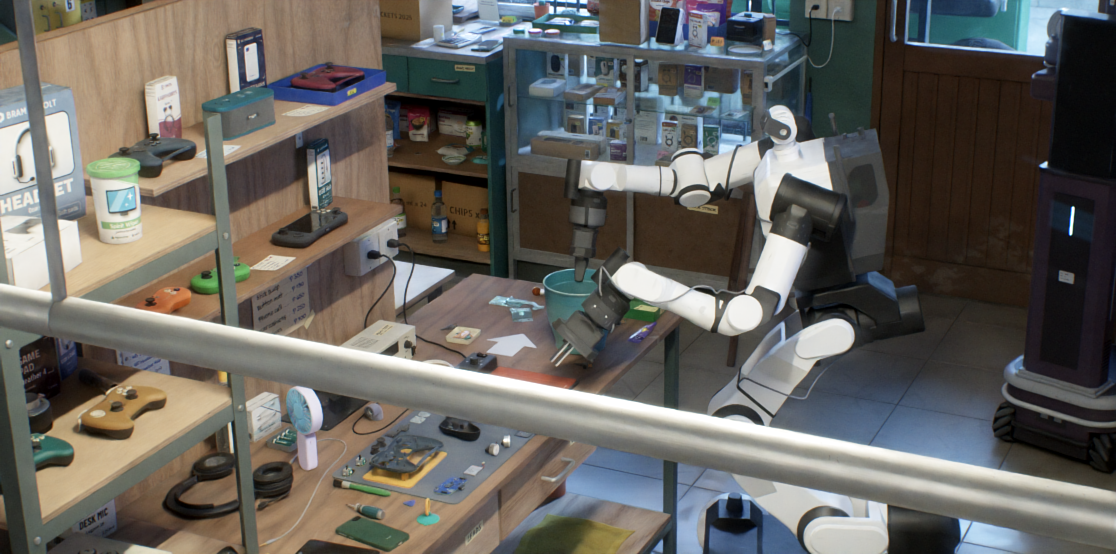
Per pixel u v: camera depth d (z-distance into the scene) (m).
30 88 0.815
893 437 5.287
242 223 3.570
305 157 3.750
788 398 5.569
